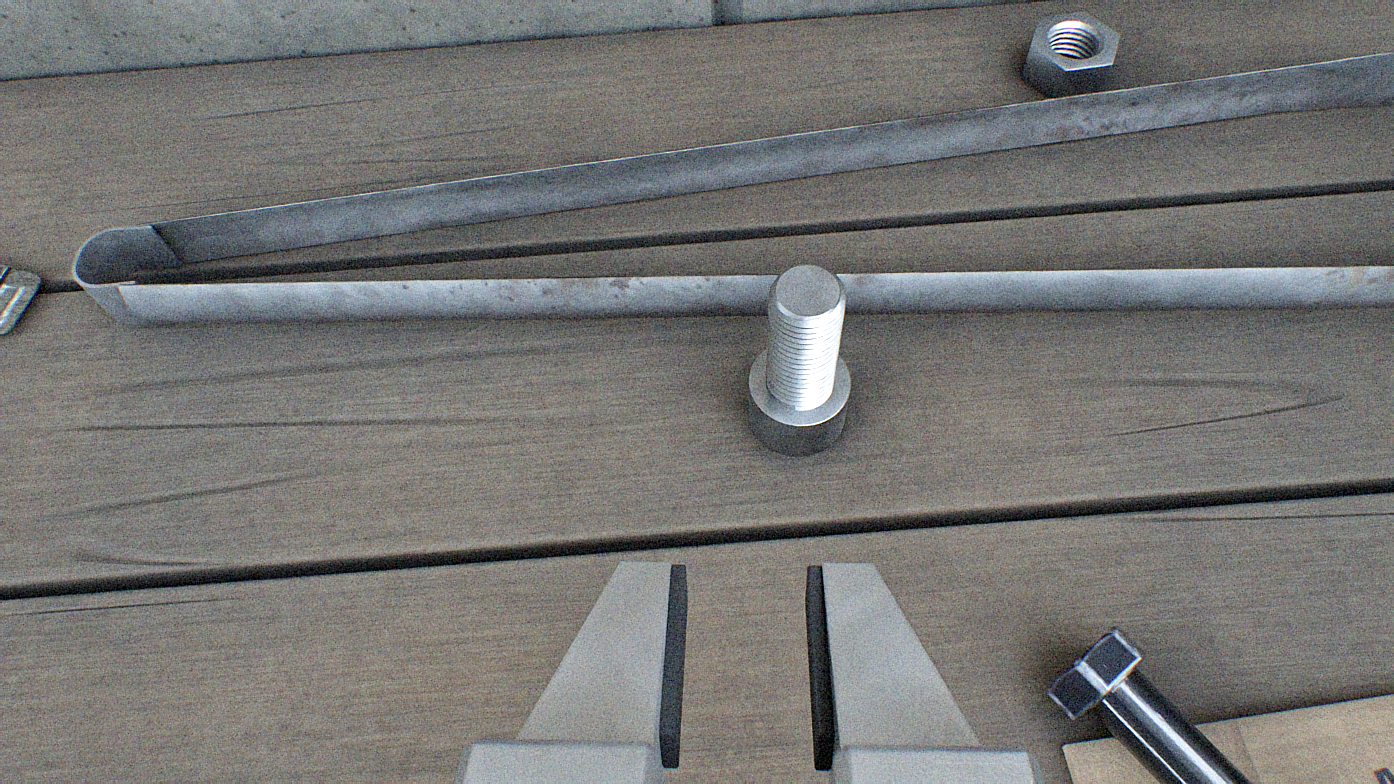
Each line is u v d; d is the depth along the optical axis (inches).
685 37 15.54
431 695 10.40
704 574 10.97
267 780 10.02
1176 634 10.42
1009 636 10.48
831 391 11.16
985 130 13.70
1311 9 15.32
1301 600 10.56
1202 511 11.12
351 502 11.59
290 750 10.17
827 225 13.57
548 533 11.29
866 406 11.98
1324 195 13.43
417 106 14.97
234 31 15.38
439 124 14.75
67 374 12.69
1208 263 12.89
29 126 15.08
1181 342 12.28
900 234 13.34
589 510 11.41
